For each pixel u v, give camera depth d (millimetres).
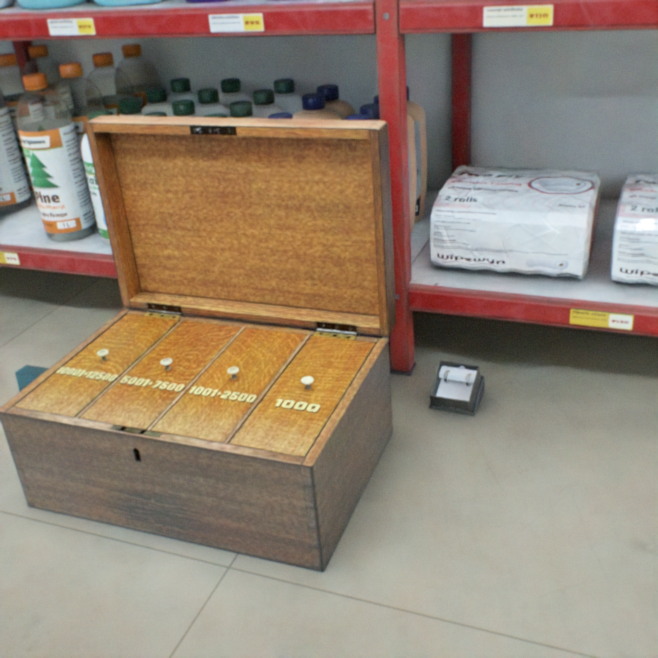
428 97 1353
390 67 950
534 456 963
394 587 797
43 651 758
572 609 757
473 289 1057
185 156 979
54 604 810
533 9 864
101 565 854
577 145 1301
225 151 956
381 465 969
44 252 1296
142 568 845
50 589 828
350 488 878
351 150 899
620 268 1006
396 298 1092
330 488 813
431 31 914
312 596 794
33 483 922
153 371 935
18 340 1330
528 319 1037
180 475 827
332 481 817
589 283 1050
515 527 859
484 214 1047
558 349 1179
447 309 1074
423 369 1157
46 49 1529
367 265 961
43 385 925
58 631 778
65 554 872
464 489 919
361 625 758
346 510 872
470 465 957
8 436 897
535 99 1291
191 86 1507
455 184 1121
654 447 962
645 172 1114
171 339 1002
